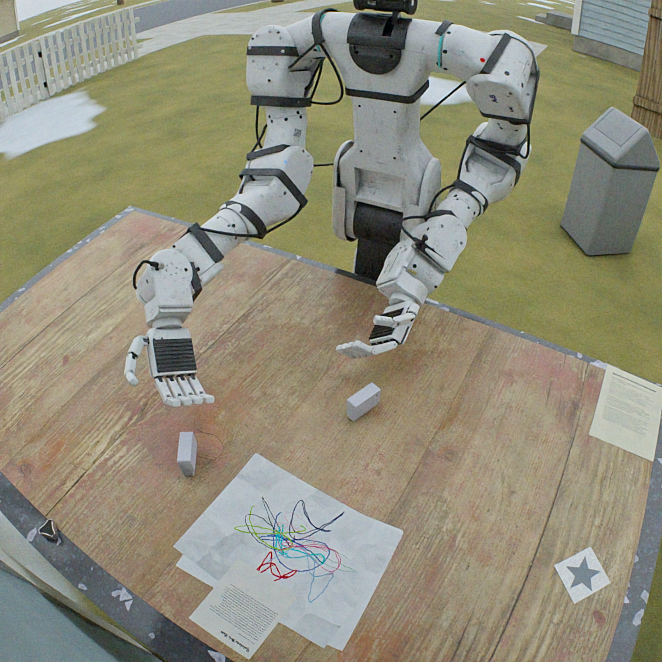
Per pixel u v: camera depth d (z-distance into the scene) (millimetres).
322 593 655
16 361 971
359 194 1102
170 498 761
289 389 933
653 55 3829
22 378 936
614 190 2357
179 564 678
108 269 1209
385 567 686
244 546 706
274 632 609
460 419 883
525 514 741
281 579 670
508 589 650
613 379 944
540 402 907
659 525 701
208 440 848
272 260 1222
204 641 591
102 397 908
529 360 986
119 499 752
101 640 681
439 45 750
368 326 1055
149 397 913
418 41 764
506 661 566
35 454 802
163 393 772
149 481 782
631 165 2249
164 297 795
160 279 800
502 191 1037
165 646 581
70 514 722
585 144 2440
